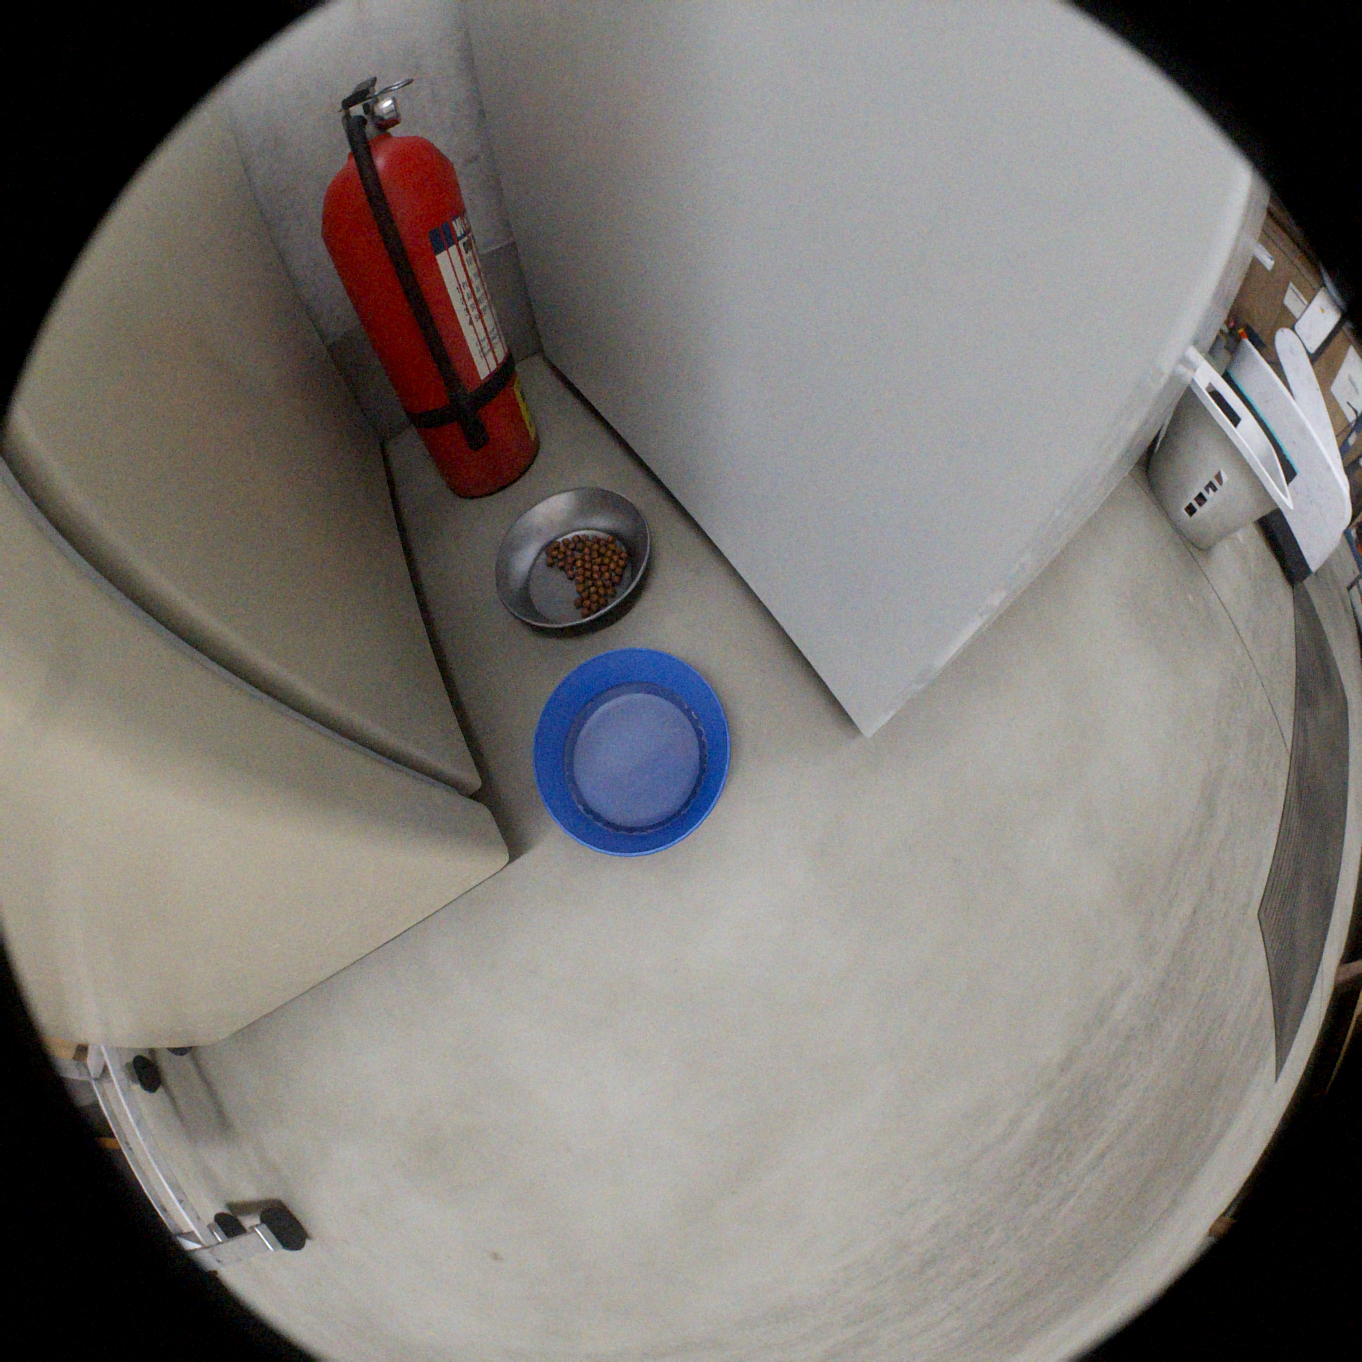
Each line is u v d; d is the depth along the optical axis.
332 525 0.253
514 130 0.211
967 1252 0.171
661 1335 0.152
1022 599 0.426
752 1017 0.303
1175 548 0.462
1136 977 0.268
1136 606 0.422
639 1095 0.280
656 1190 0.243
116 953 0.055
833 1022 0.298
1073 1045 0.256
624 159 0.168
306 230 0.239
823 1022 0.299
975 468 0.141
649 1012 0.307
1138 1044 0.235
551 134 0.188
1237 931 0.245
